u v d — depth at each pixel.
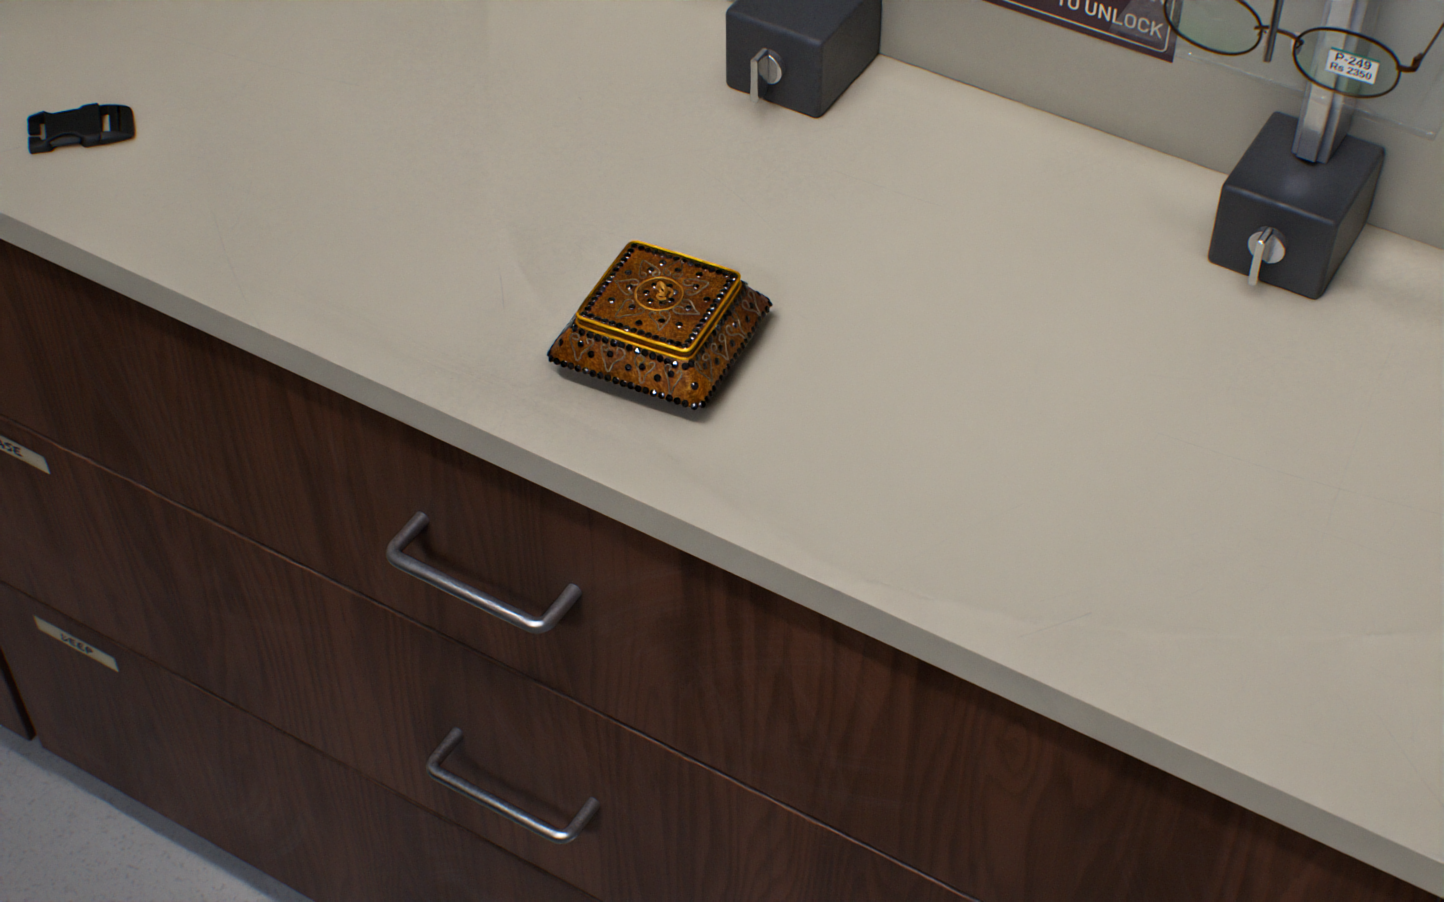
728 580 1.175
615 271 1.214
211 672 1.618
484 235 1.300
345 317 1.252
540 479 1.191
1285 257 1.243
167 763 1.783
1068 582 1.112
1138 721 1.052
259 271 1.280
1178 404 1.199
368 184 1.333
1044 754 1.124
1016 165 1.340
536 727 1.401
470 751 1.474
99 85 1.403
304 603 1.463
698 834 1.379
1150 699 1.061
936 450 1.176
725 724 1.274
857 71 1.395
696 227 1.303
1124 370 1.217
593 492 1.171
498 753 1.454
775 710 1.235
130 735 1.787
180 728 1.720
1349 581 1.111
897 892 1.294
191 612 1.569
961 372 1.217
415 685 1.454
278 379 1.291
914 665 1.135
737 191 1.326
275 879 1.823
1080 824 1.148
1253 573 1.115
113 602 1.631
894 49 1.409
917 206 1.315
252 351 1.266
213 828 1.823
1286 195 1.227
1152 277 1.270
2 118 1.381
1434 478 1.159
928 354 1.227
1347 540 1.130
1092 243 1.290
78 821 1.968
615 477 1.165
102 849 1.948
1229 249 1.261
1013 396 1.204
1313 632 1.089
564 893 1.540
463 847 1.581
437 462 1.256
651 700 1.302
